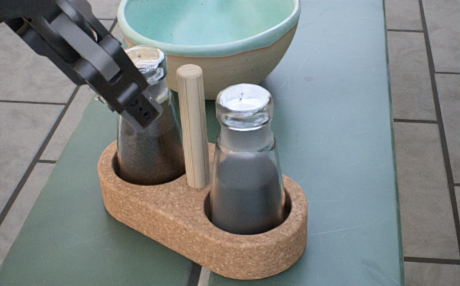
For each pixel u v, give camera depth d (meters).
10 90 1.431
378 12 0.747
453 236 1.090
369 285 0.446
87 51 0.354
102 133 0.577
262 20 0.657
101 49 0.352
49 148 1.276
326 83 0.636
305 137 0.571
